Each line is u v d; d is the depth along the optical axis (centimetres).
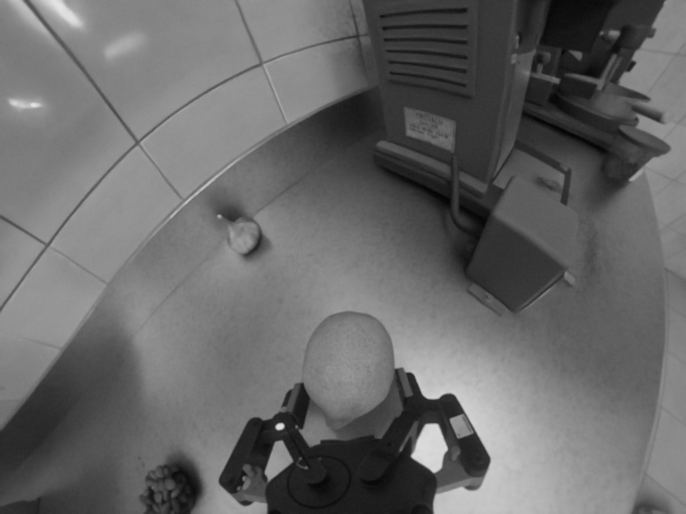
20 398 13.2
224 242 34.2
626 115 20.1
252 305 26.2
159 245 26.1
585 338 12.9
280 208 35.1
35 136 8.7
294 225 32.1
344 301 23.9
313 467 7.0
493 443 11.6
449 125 21.0
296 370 20.7
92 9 6.8
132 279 24.6
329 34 24.8
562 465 7.8
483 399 14.4
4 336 10.8
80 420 18.9
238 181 30.5
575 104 28.0
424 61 16.2
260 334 23.8
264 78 24.6
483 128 17.8
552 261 10.8
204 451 16.0
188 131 22.4
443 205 27.8
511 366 15.1
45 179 11.1
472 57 12.3
